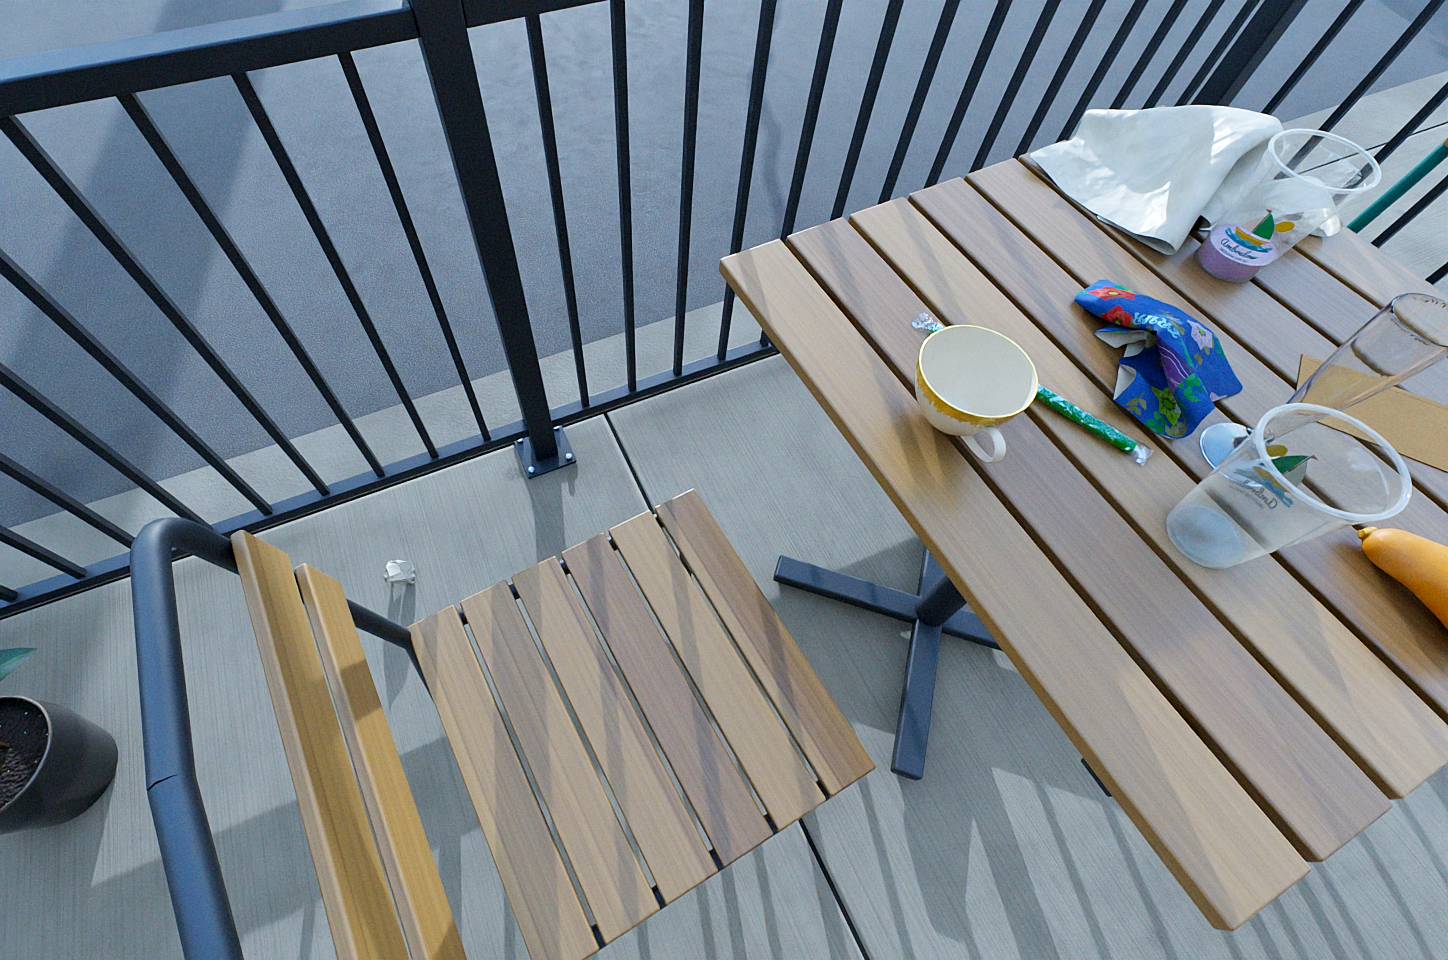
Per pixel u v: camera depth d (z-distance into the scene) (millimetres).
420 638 789
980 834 1103
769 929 1031
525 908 656
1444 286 1767
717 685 769
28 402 875
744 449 1475
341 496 1278
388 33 696
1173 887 1070
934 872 1074
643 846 685
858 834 1100
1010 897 1059
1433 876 1085
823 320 681
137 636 404
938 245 741
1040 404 633
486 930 1024
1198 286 716
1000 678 1233
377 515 1378
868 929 1034
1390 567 538
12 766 984
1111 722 488
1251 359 666
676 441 1482
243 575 501
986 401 608
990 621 530
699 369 1436
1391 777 473
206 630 1250
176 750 369
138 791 1112
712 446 1477
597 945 643
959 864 1080
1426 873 1087
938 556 562
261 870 1058
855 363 654
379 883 444
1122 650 515
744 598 822
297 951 1007
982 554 554
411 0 679
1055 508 577
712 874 674
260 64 673
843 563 1343
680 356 1378
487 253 961
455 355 1119
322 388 1057
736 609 815
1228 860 445
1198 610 533
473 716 746
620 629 800
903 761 1120
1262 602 537
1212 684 503
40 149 673
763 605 818
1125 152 792
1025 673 515
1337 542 565
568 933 646
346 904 401
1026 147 1292
